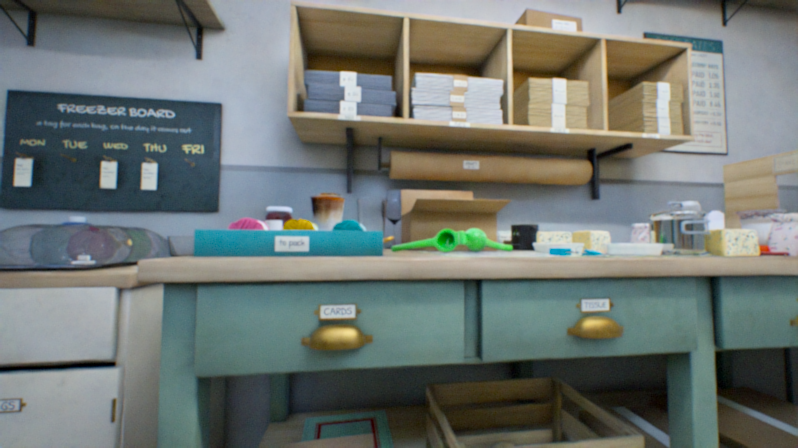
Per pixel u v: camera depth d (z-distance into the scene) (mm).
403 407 1245
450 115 1085
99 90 1180
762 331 639
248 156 1244
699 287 640
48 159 1131
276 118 1267
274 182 1254
